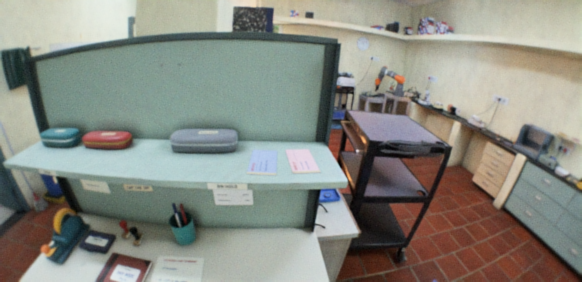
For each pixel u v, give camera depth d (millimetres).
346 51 4512
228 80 484
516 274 1100
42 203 1346
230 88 492
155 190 578
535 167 1540
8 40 912
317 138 571
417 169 2942
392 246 1427
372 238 1487
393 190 1314
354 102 5032
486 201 2152
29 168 296
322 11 4098
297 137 566
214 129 498
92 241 472
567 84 1283
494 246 1458
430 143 1076
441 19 3361
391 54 4643
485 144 2630
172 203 552
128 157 411
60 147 400
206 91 486
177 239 563
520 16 1747
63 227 420
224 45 450
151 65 439
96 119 464
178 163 414
